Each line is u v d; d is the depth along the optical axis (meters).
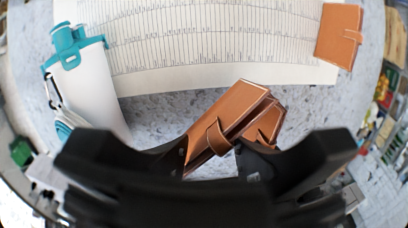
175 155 0.097
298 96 0.265
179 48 0.201
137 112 0.254
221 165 0.359
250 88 0.141
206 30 0.190
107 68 0.171
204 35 0.194
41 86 0.185
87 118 0.154
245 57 0.217
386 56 0.392
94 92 0.149
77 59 0.109
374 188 1.199
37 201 1.166
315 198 0.099
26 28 0.092
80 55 0.110
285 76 0.239
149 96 0.239
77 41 0.112
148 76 0.220
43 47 0.142
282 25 0.187
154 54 0.202
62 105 0.115
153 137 0.289
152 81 0.225
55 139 0.274
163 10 0.167
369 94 0.289
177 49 0.202
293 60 0.222
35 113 0.216
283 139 0.332
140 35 0.183
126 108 0.247
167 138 0.293
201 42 0.200
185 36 0.192
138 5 0.156
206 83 0.236
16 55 0.109
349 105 0.301
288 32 0.194
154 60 0.207
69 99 0.127
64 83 0.113
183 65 0.216
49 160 0.990
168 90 0.237
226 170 0.375
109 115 0.182
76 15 0.136
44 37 0.131
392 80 0.930
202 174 0.375
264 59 0.220
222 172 0.378
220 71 0.227
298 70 0.233
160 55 0.204
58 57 0.090
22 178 0.961
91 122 0.161
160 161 0.069
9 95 0.711
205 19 0.181
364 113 0.342
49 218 1.273
